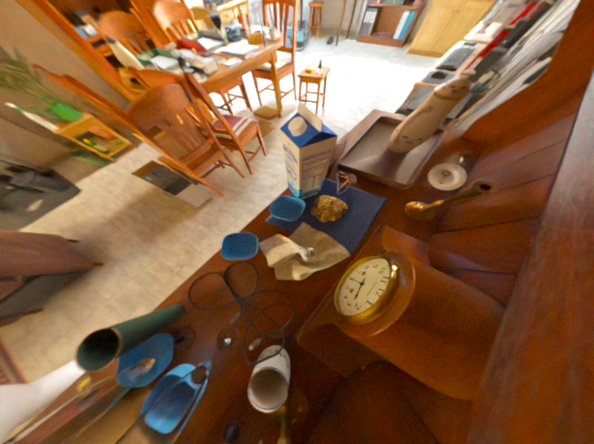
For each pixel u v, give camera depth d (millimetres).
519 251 201
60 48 1511
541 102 367
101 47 1454
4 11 1248
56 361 1036
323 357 261
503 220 252
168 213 1480
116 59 1755
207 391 283
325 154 264
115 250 1351
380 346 153
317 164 286
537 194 237
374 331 151
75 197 1632
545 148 290
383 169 462
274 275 361
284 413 248
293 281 353
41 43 1431
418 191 433
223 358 301
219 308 338
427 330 135
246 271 368
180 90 718
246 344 309
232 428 246
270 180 1577
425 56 2440
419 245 327
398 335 140
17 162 1654
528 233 208
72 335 1095
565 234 51
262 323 322
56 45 1487
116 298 1183
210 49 1221
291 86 2297
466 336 130
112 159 1796
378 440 178
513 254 204
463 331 132
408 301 144
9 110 1527
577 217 52
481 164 430
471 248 262
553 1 553
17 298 981
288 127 219
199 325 327
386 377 222
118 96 1985
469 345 128
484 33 1174
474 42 1076
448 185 425
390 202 423
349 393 250
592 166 60
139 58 1142
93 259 1327
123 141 1827
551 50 591
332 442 217
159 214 1481
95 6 1473
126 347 215
